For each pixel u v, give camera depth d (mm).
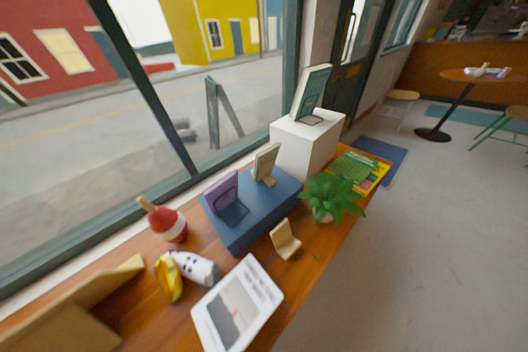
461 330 712
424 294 825
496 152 1601
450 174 1437
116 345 421
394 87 3041
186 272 501
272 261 561
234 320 399
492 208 1147
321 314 809
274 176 718
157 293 515
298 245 551
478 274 862
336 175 585
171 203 813
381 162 899
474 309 759
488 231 1028
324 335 750
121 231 710
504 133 1838
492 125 1637
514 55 1939
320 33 896
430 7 2238
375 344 710
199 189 872
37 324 342
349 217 660
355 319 781
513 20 2611
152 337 433
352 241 1076
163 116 620
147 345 422
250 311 410
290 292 487
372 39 1435
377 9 1245
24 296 537
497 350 656
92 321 396
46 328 352
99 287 429
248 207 602
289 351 721
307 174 763
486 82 1295
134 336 438
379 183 783
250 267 492
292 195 641
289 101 1172
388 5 1307
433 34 2425
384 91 1949
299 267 538
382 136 2026
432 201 1244
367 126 2258
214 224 559
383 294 844
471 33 3167
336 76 1275
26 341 335
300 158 730
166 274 468
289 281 509
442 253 961
